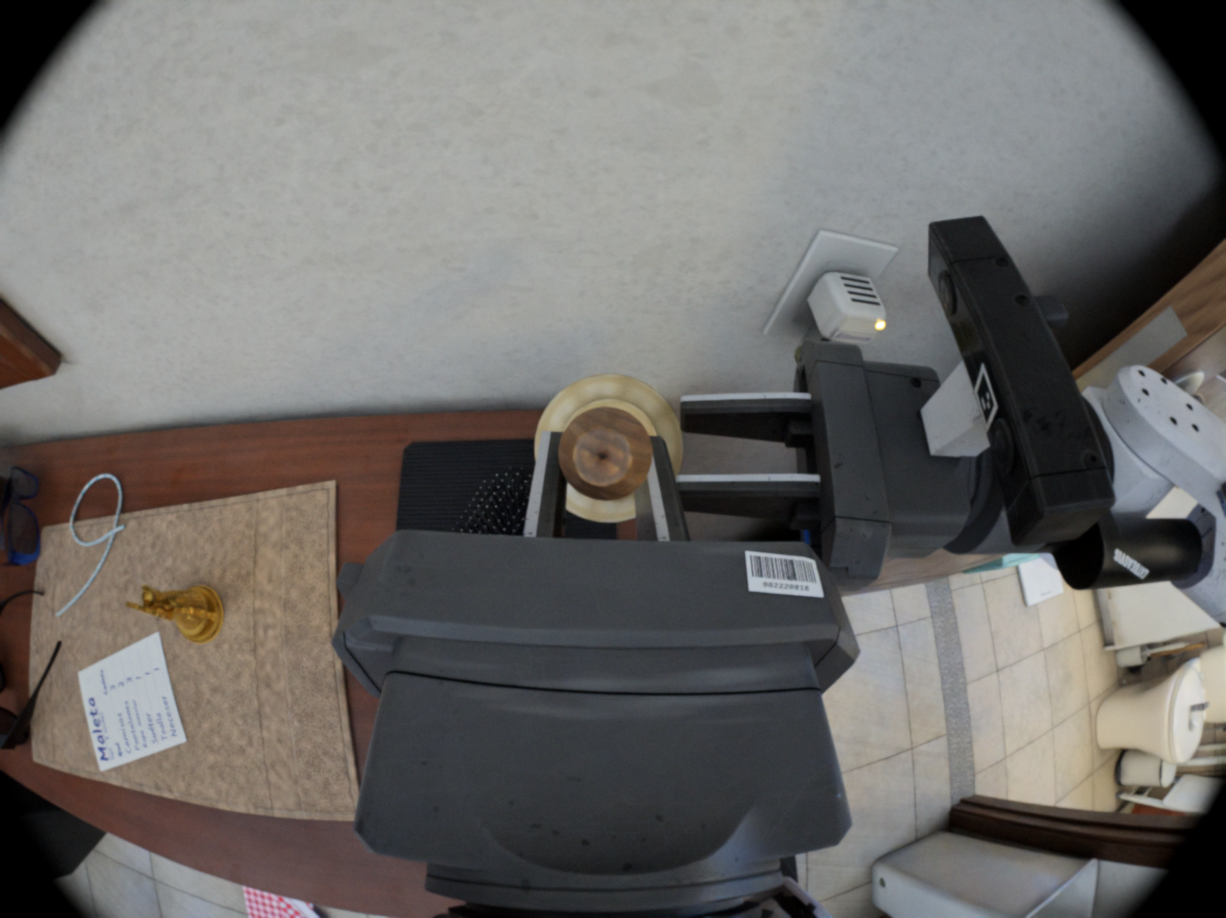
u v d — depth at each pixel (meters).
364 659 0.085
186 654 0.287
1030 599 1.267
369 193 0.219
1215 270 0.100
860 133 0.197
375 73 0.155
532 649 0.078
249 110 0.150
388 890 0.242
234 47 0.117
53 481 0.322
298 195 0.207
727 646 0.080
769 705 0.071
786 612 0.084
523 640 0.078
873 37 0.143
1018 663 1.187
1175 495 0.930
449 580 0.084
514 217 0.253
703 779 0.061
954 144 0.191
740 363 0.414
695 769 0.063
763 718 0.070
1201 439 0.102
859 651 0.091
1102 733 1.031
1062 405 0.092
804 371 0.225
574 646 0.079
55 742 0.208
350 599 0.091
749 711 0.071
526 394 0.438
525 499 0.361
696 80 0.177
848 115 0.188
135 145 0.136
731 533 1.013
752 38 0.154
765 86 0.178
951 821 0.948
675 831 0.054
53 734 0.211
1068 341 0.366
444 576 0.085
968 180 0.213
